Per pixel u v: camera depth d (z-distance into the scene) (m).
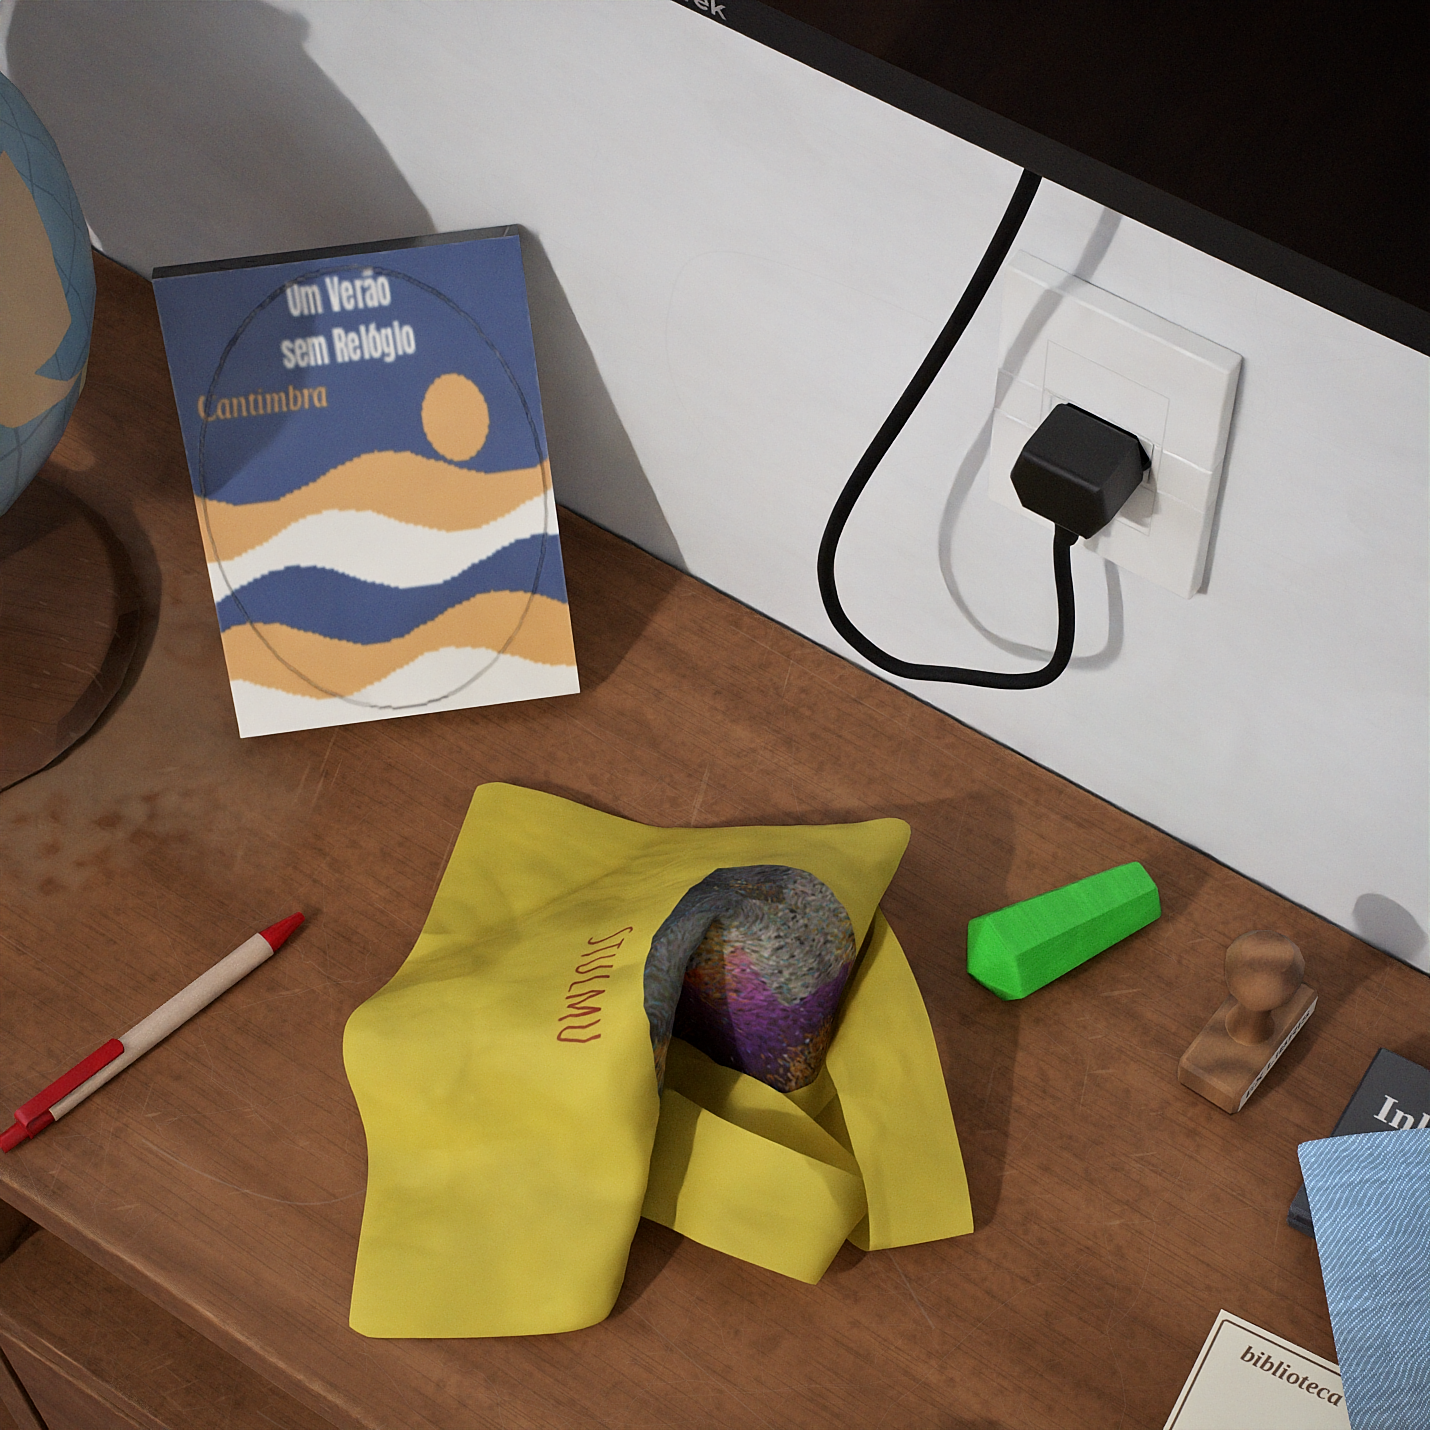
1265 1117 1.126
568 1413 1.072
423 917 1.181
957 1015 1.152
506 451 1.177
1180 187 0.807
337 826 1.205
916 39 0.826
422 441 1.172
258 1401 1.367
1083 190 0.832
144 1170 1.127
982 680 1.112
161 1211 1.118
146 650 1.253
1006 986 1.136
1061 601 1.069
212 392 1.154
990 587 1.142
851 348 1.082
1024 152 0.835
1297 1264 1.095
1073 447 1.002
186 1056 1.152
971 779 1.208
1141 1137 1.123
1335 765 1.094
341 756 1.223
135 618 1.253
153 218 1.322
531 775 1.215
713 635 1.249
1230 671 1.090
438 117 1.132
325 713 1.218
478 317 1.153
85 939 1.180
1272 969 1.074
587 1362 1.082
